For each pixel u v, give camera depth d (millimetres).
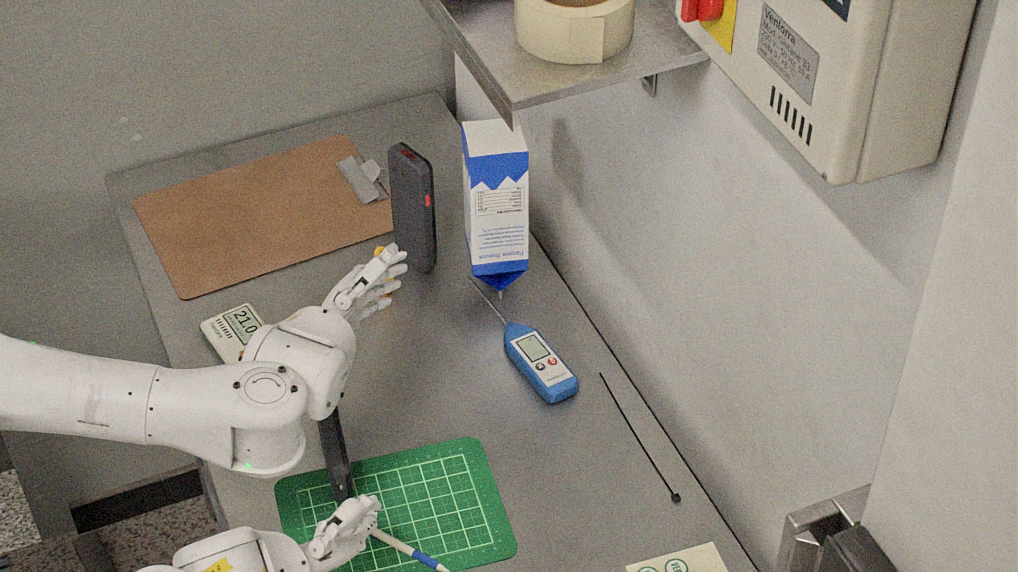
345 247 1904
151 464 2476
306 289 1848
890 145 1012
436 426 1677
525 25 1317
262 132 2118
